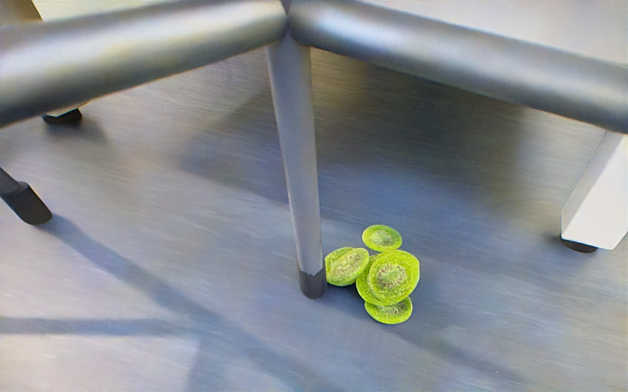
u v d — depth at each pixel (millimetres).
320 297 300
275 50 140
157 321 270
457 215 391
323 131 486
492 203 413
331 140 472
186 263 310
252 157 428
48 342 251
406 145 482
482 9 245
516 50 109
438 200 406
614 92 103
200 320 274
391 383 255
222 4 111
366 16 120
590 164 335
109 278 292
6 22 353
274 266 317
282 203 376
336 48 132
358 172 428
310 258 256
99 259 304
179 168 400
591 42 243
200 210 357
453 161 467
